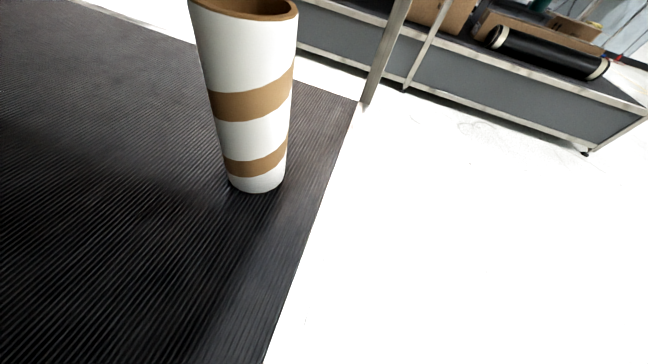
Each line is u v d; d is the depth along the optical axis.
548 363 0.558
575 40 1.175
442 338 0.544
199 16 0.160
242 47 0.170
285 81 0.215
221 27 0.160
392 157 0.944
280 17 0.168
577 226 0.913
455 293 0.623
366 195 0.781
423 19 1.225
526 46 1.131
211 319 0.224
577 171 1.198
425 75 1.255
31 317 0.199
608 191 1.136
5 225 0.238
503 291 0.658
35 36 0.454
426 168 0.945
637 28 3.647
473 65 1.159
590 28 1.410
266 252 0.278
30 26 0.471
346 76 1.339
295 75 0.576
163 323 0.215
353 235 0.671
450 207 0.830
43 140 0.311
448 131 1.180
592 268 0.787
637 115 1.124
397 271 0.628
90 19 0.539
